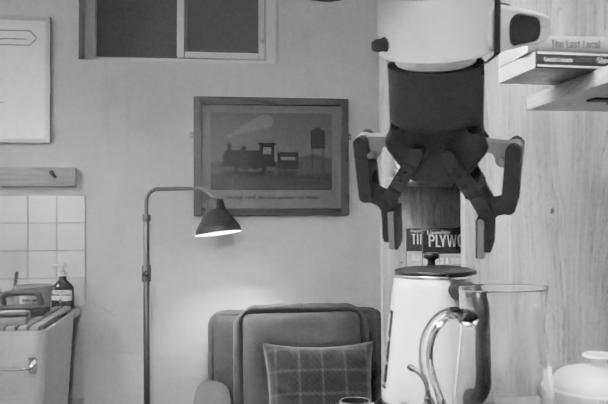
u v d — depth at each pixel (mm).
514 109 1263
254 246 2826
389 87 580
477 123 572
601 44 943
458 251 1642
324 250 2862
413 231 1770
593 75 942
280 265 2838
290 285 2842
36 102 2718
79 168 2744
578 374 891
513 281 1257
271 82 2846
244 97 2811
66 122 2741
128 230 2764
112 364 2747
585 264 1275
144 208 2629
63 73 2743
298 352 2455
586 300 1274
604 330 1277
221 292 2806
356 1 2897
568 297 1270
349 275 2873
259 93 2839
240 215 2802
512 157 574
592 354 922
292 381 2387
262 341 2542
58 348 2348
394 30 539
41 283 2545
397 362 1023
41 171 2709
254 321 2562
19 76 2711
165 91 2792
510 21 551
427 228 1775
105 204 2754
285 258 2841
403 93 562
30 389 2141
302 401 2360
